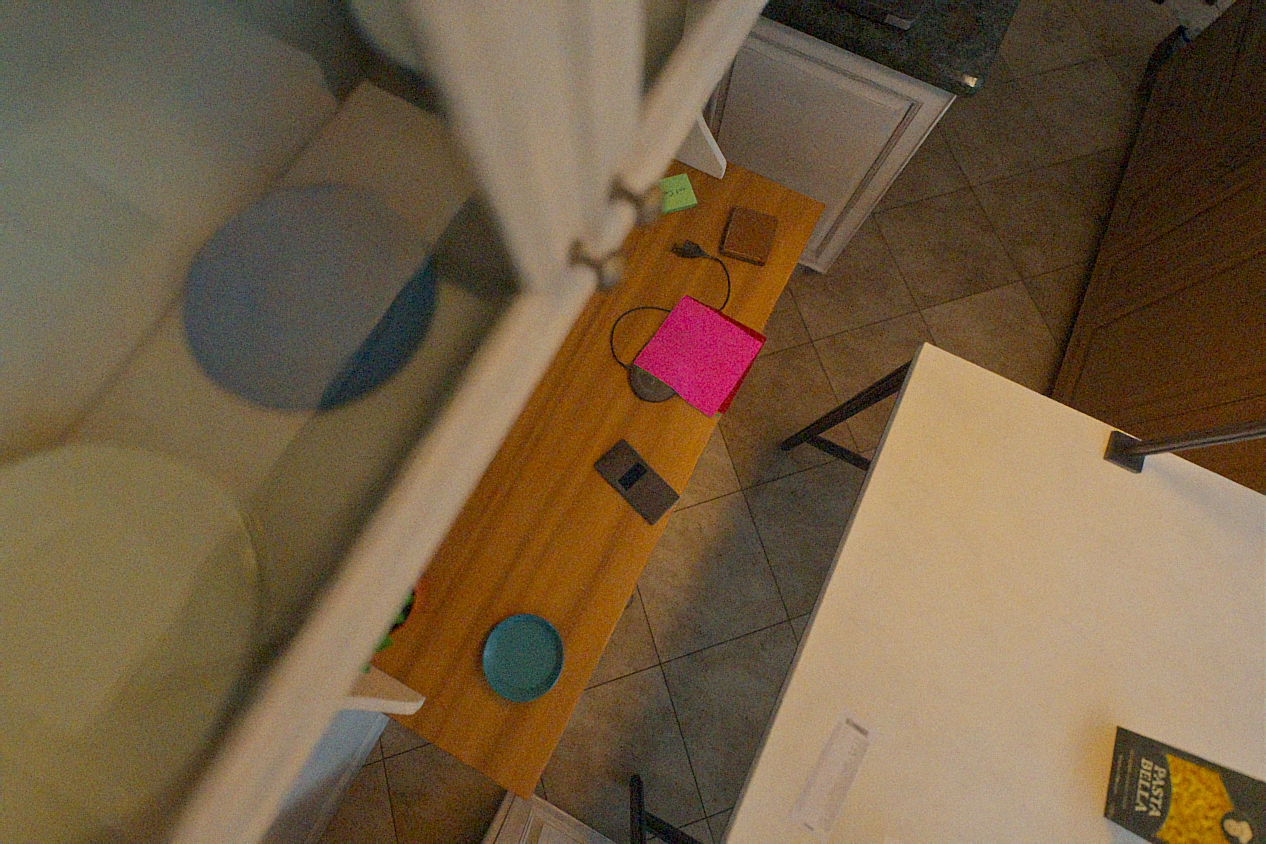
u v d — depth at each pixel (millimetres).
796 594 1652
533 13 192
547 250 297
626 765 1524
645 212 346
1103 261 1823
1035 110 2150
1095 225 2013
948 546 831
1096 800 744
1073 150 2101
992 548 832
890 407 1814
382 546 293
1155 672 789
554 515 859
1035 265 1965
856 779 746
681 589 1650
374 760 1517
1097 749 761
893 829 732
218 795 260
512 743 773
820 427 1437
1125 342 1526
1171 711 775
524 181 239
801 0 1085
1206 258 1392
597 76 260
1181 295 1413
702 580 1658
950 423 883
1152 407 1325
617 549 847
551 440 891
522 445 888
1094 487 859
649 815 1323
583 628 815
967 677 783
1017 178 2063
